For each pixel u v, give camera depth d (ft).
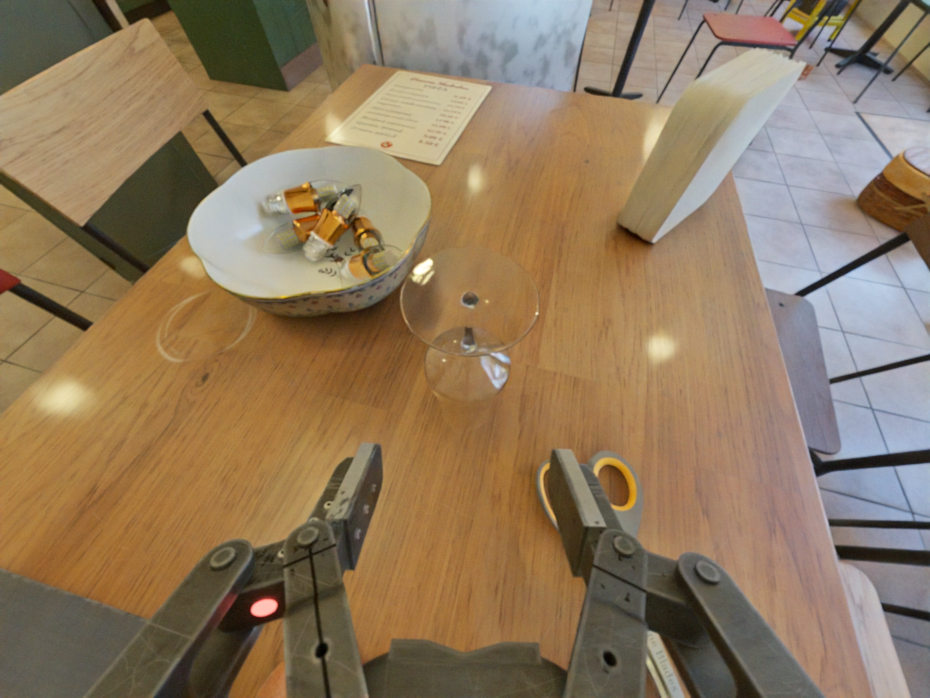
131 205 3.616
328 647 0.201
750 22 5.772
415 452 0.962
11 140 1.681
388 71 2.284
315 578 0.250
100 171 2.053
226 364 1.099
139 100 2.254
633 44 6.249
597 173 1.698
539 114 2.006
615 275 1.334
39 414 1.002
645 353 1.148
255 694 0.699
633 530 0.824
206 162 5.894
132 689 0.189
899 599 2.792
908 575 2.880
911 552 1.474
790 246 5.015
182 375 1.076
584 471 0.393
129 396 1.036
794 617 0.780
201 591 0.240
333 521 0.307
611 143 1.850
